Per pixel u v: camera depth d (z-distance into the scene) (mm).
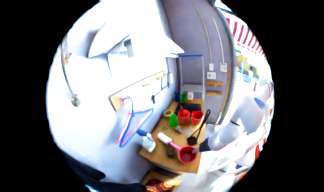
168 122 653
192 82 1162
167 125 622
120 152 287
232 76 695
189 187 365
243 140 252
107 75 233
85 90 155
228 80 771
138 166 409
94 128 185
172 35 869
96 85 196
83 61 121
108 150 224
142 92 449
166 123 646
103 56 194
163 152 399
